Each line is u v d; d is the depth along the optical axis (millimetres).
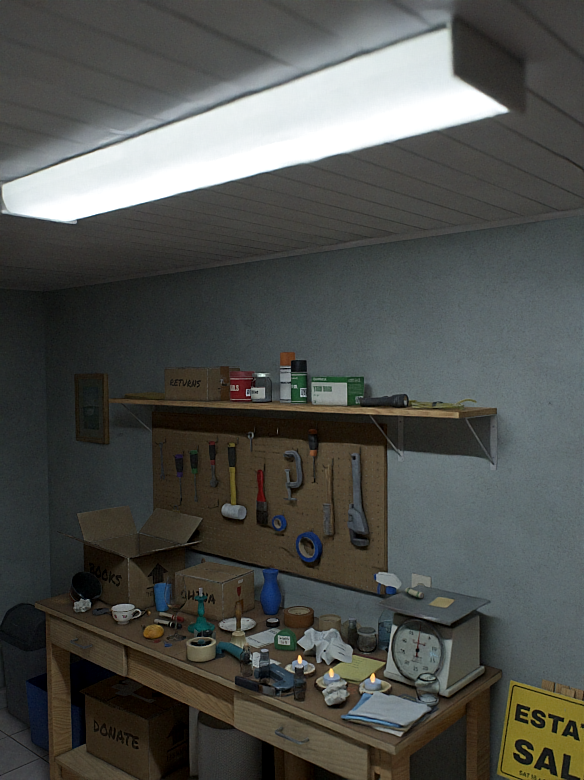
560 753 2140
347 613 2759
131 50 1040
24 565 4057
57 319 4034
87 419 3843
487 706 2338
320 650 2429
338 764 2024
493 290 2326
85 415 3854
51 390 4100
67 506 4030
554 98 1244
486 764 2340
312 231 2467
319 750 2069
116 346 3677
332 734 2035
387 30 985
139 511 3596
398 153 1563
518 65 1074
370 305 2643
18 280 3752
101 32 984
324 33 993
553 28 982
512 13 940
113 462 3728
